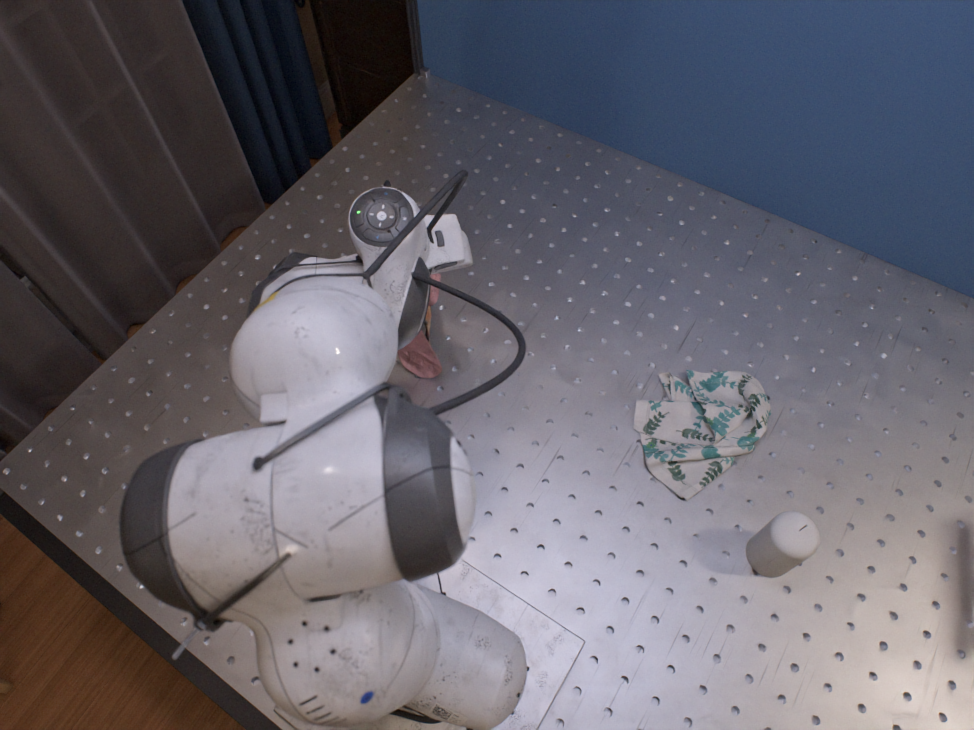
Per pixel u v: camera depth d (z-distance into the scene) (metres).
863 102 1.151
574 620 1.025
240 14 1.874
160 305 2.136
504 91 1.609
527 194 1.482
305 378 0.431
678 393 1.203
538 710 0.950
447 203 0.799
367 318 0.486
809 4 1.085
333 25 1.909
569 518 1.107
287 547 0.379
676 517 1.102
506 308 1.327
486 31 1.505
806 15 1.100
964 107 1.064
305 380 0.431
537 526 1.102
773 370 1.237
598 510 1.115
